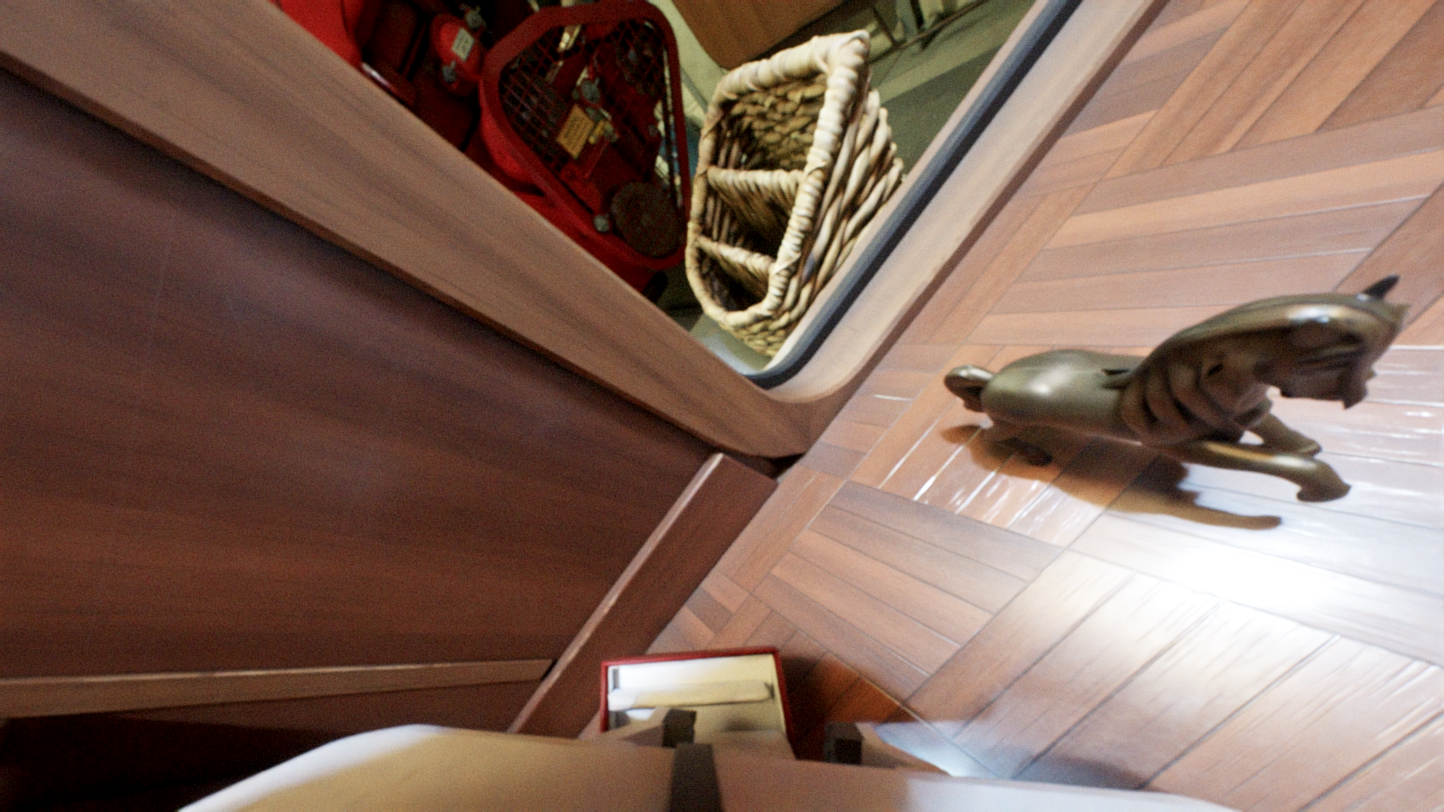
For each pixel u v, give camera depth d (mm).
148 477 127
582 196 922
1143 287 178
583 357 163
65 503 121
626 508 236
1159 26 212
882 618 206
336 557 170
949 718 173
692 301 1753
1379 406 126
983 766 160
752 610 263
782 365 275
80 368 109
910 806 73
